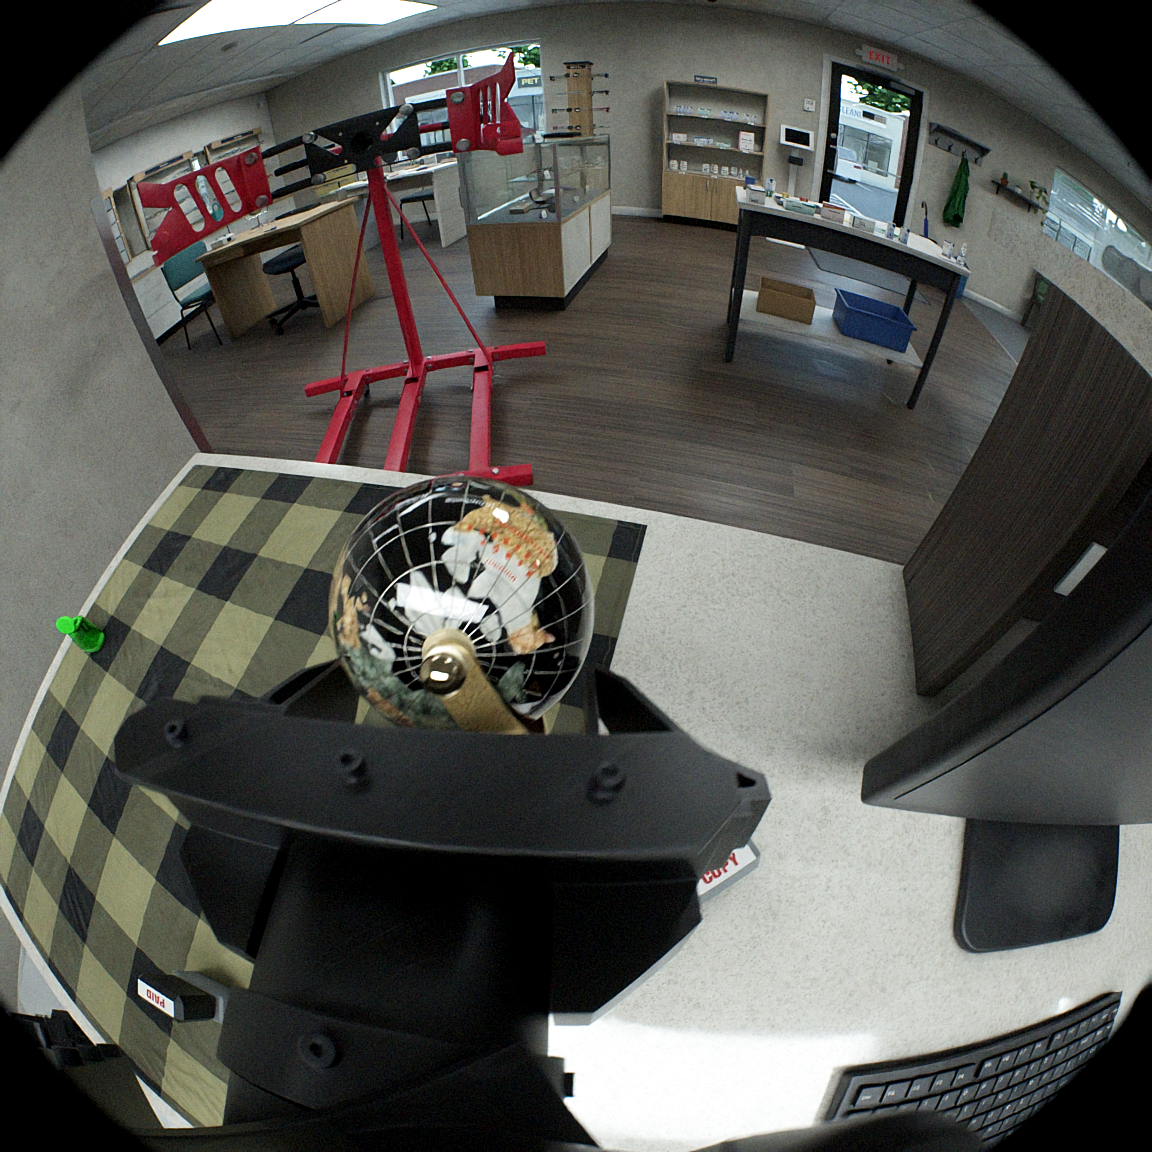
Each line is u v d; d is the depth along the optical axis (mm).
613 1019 210
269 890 74
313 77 2731
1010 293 2904
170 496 514
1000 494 238
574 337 2159
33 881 199
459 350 2145
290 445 1794
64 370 723
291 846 78
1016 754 115
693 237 3378
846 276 2980
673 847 56
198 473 536
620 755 69
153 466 1165
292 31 1364
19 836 224
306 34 1538
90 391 841
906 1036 165
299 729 71
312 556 431
